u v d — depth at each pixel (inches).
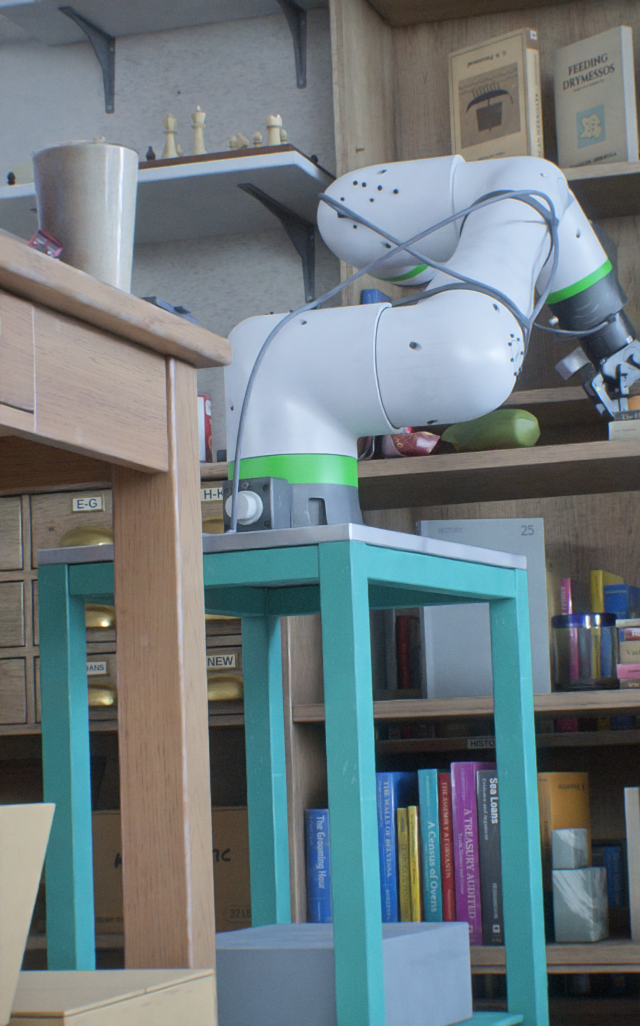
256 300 149.91
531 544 119.36
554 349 142.18
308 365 93.28
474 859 115.27
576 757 139.34
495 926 114.47
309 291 148.76
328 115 149.61
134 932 75.71
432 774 116.63
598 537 140.22
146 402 75.39
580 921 114.57
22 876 59.45
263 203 141.11
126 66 154.38
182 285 151.61
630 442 114.10
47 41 155.06
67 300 67.85
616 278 124.76
